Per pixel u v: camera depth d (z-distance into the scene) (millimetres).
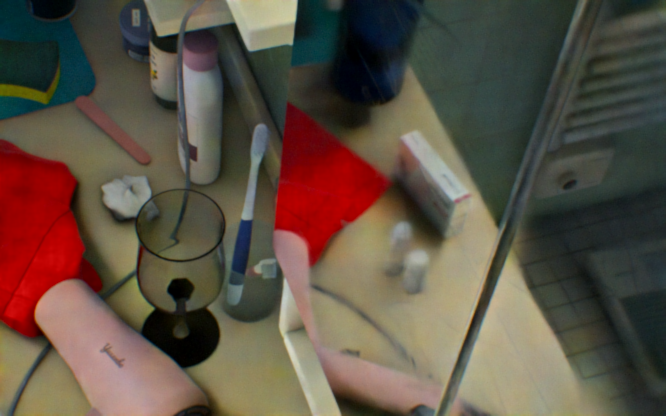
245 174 1290
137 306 1180
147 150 1296
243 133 1323
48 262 1155
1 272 1148
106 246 1218
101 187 1222
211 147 1228
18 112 1305
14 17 1387
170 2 1135
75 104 1325
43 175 1242
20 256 1159
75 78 1341
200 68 1161
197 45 1152
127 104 1332
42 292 1141
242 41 1330
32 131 1297
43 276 1148
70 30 1383
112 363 1055
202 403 1050
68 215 1208
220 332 1172
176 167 1286
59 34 1378
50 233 1174
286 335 827
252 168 1115
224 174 1287
